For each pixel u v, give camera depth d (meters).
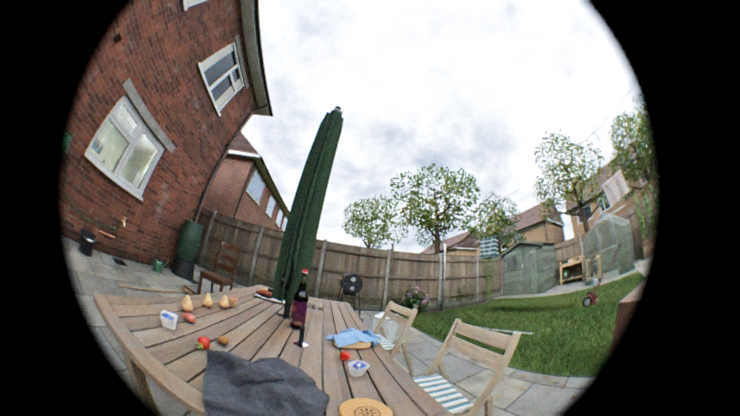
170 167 1.825
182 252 1.949
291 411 0.103
